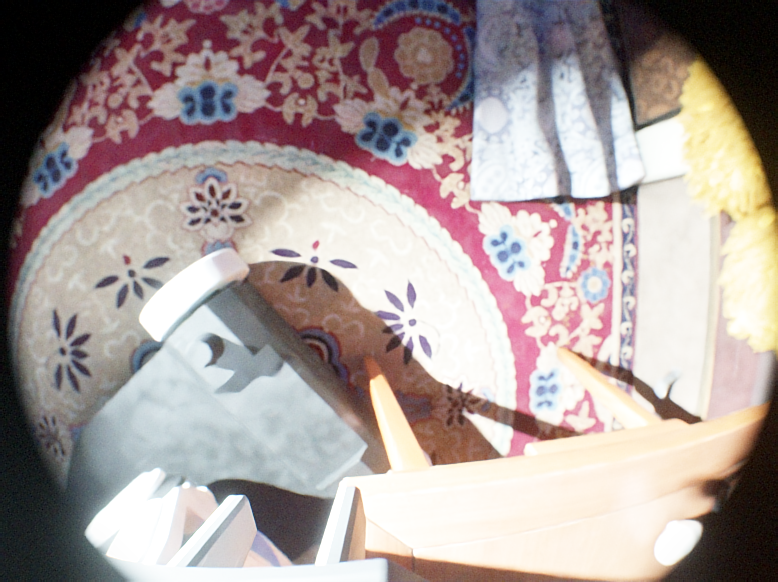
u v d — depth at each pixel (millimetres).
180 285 491
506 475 267
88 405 668
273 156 669
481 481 261
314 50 654
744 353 518
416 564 259
